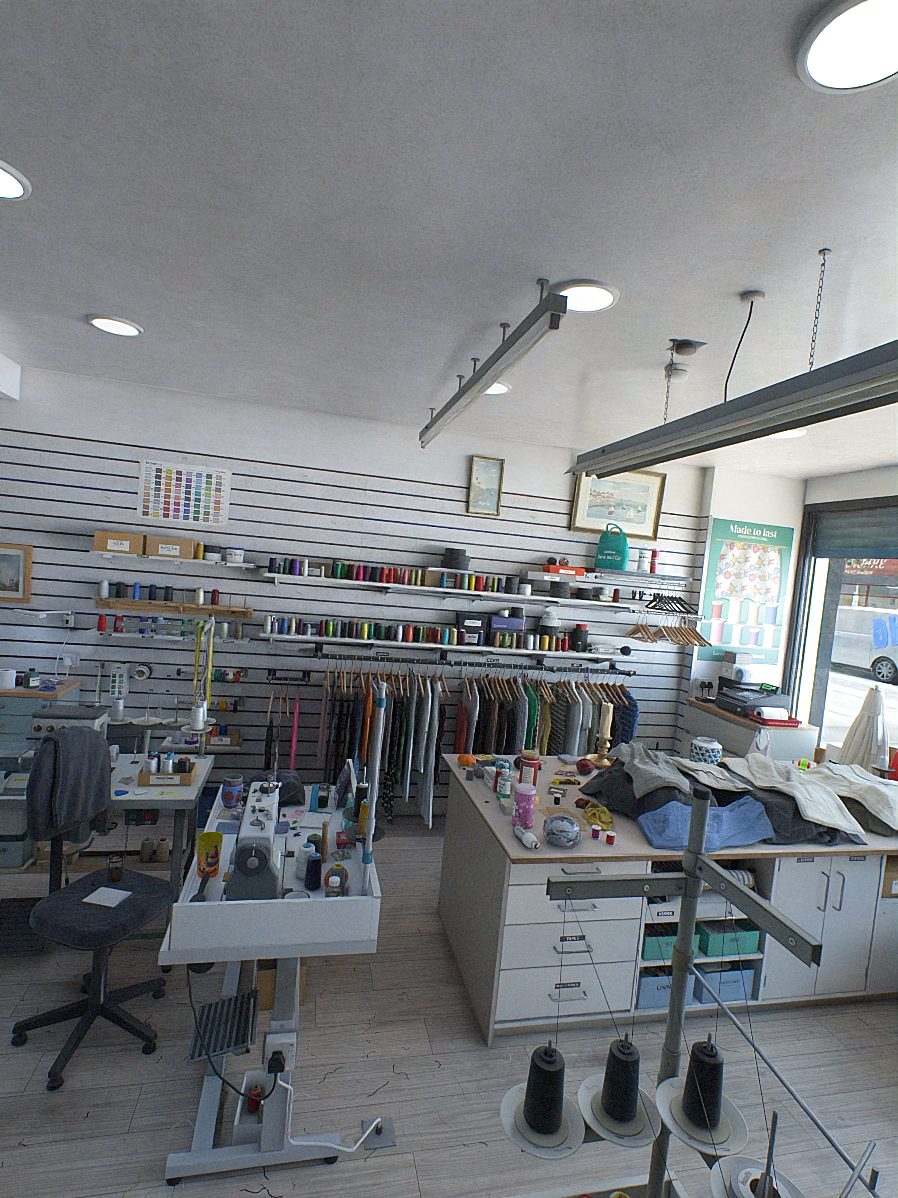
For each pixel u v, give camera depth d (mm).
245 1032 2161
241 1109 2005
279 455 4111
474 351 2750
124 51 1237
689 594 4911
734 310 2116
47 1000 2403
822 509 4768
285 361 3151
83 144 1546
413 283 2140
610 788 2775
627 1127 969
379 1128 1967
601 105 1261
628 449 2559
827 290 1921
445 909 3126
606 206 1598
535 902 2379
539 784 2989
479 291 2154
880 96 1174
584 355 2673
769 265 1808
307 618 4232
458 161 1476
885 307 1995
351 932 1740
